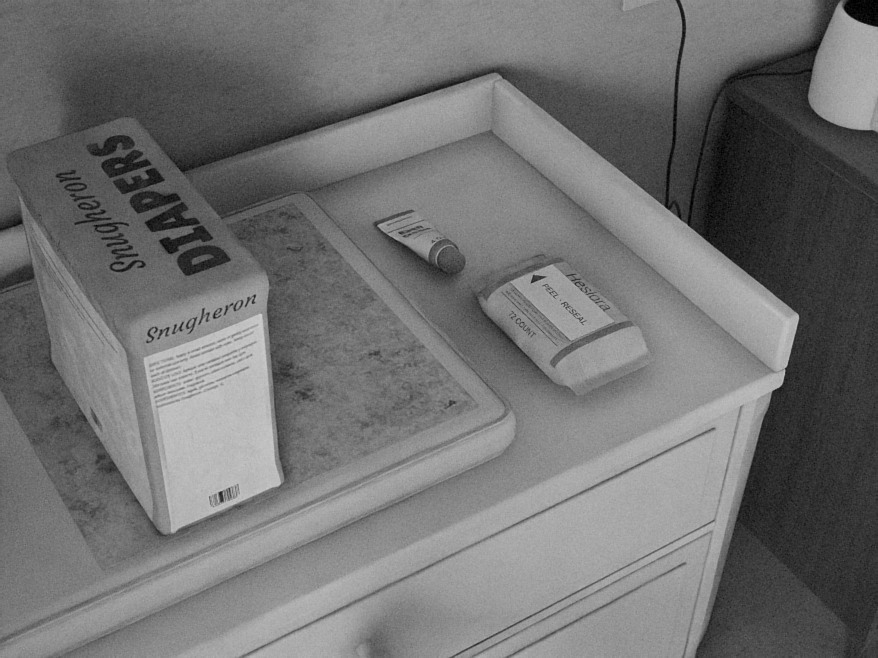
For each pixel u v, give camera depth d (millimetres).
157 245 1023
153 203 1062
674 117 1766
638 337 1329
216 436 1065
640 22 1745
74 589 1071
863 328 1822
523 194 1558
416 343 1291
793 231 1876
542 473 1239
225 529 1120
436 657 1332
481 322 1392
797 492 2073
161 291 983
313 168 1536
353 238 1415
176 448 1051
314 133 1518
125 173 1091
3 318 1308
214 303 986
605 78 1770
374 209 1532
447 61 1606
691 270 1399
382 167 1593
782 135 1806
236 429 1073
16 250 1384
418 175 1583
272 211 1442
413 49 1568
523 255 1475
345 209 1531
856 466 1933
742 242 1979
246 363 1039
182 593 1114
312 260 1381
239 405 1060
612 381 1331
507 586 1319
